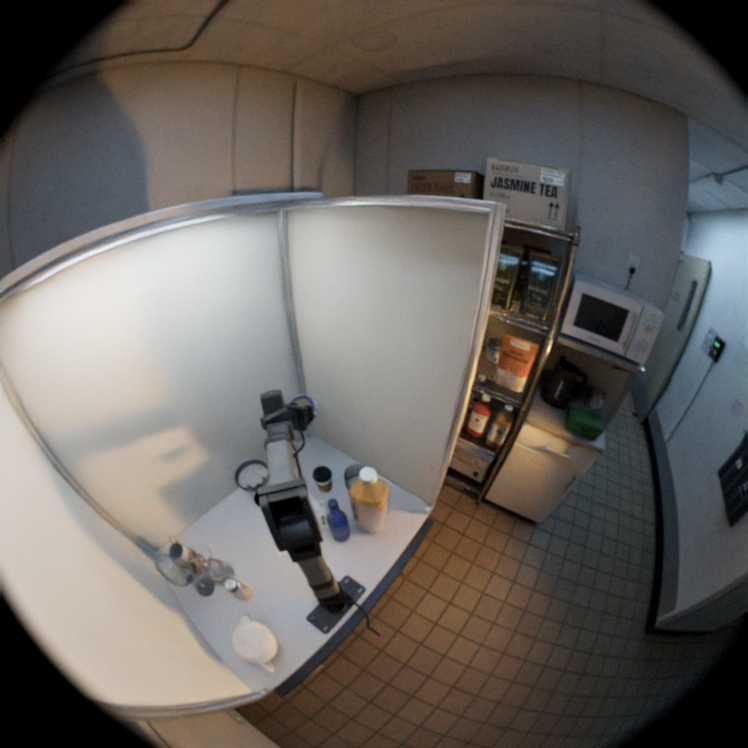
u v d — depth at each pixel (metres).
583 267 1.116
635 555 1.081
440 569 1.304
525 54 0.544
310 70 0.868
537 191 0.813
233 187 1.044
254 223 0.596
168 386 0.538
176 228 0.430
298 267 0.712
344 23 0.469
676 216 0.650
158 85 0.411
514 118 0.927
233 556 0.613
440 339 0.551
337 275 0.639
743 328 0.731
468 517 1.613
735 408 0.737
